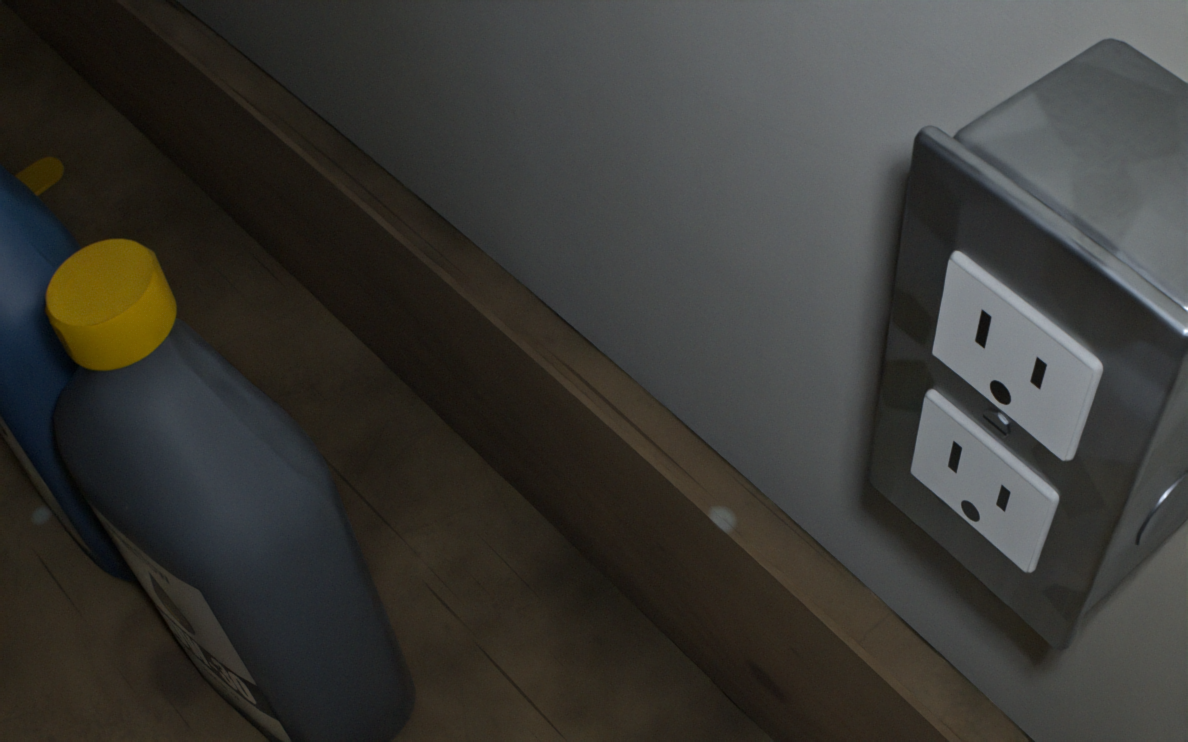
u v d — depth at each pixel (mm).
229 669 506
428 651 591
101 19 642
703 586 519
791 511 494
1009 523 284
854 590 459
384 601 601
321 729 530
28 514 627
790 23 316
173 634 599
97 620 603
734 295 426
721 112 364
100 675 592
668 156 400
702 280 435
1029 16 258
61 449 445
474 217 537
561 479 563
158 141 708
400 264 544
